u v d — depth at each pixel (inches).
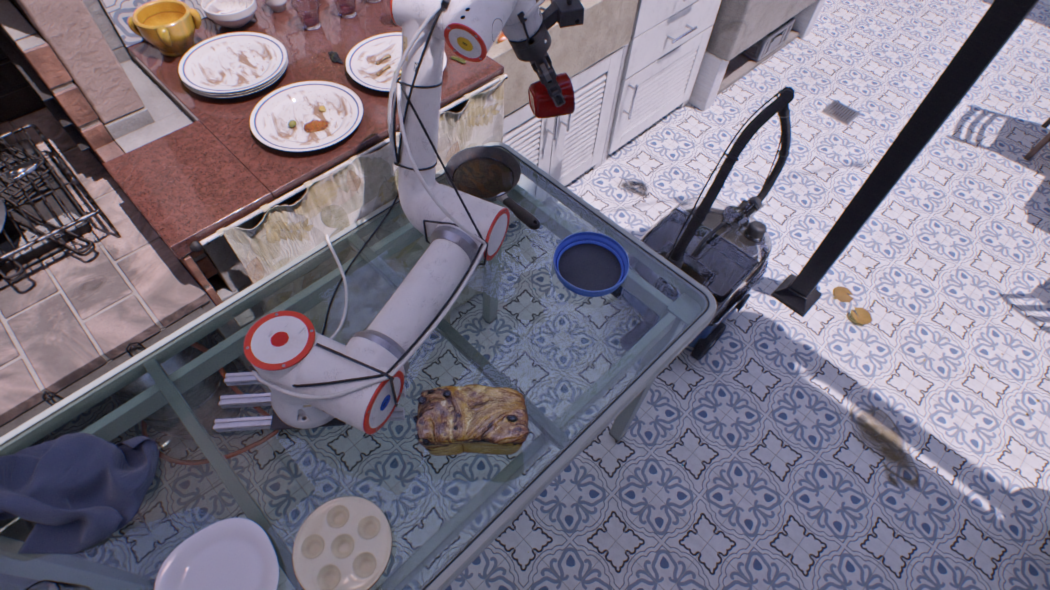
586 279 53.73
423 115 43.00
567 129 86.28
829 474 75.28
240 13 60.89
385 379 36.97
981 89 125.50
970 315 90.68
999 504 73.76
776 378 83.12
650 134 113.19
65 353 46.87
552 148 89.74
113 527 39.48
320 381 37.33
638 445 76.67
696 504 72.50
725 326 81.26
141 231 54.43
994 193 106.80
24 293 50.04
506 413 40.42
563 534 69.91
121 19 58.67
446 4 37.19
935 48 134.20
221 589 38.05
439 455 43.60
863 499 73.55
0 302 49.44
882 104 121.23
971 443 78.40
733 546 69.77
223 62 58.31
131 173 50.01
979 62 56.27
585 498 72.46
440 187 47.62
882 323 89.24
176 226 46.75
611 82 90.26
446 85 58.62
